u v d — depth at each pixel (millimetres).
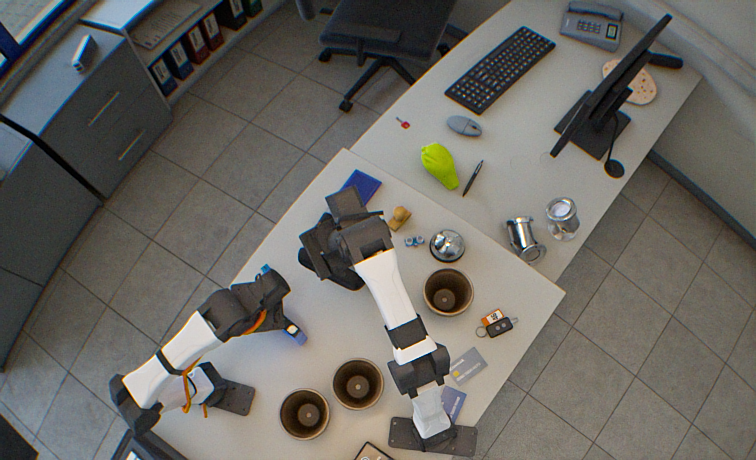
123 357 2179
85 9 1294
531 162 1595
